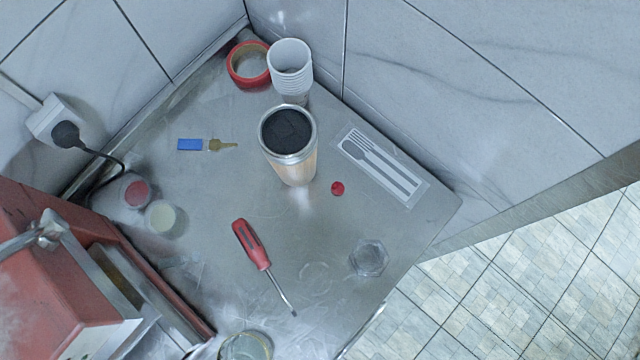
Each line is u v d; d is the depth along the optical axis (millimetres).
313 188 710
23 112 509
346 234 689
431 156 713
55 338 327
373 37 547
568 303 1513
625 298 1512
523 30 350
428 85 544
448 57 465
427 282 1543
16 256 347
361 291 665
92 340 369
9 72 448
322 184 712
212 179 715
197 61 733
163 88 749
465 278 1545
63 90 549
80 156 676
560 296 1521
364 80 670
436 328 1497
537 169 504
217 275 672
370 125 742
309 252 682
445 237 1015
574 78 347
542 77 378
